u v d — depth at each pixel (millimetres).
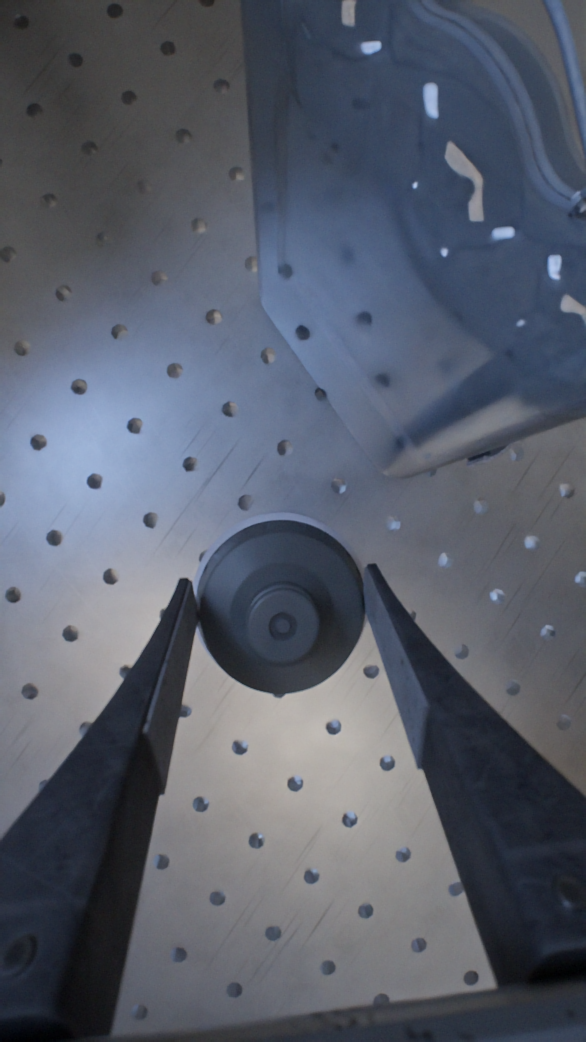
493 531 348
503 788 79
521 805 76
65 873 69
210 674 333
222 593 155
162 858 339
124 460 332
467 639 345
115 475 332
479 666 345
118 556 331
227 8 343
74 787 83
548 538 350
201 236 339
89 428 331
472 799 79
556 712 348
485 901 75
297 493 339
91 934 65
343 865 336
